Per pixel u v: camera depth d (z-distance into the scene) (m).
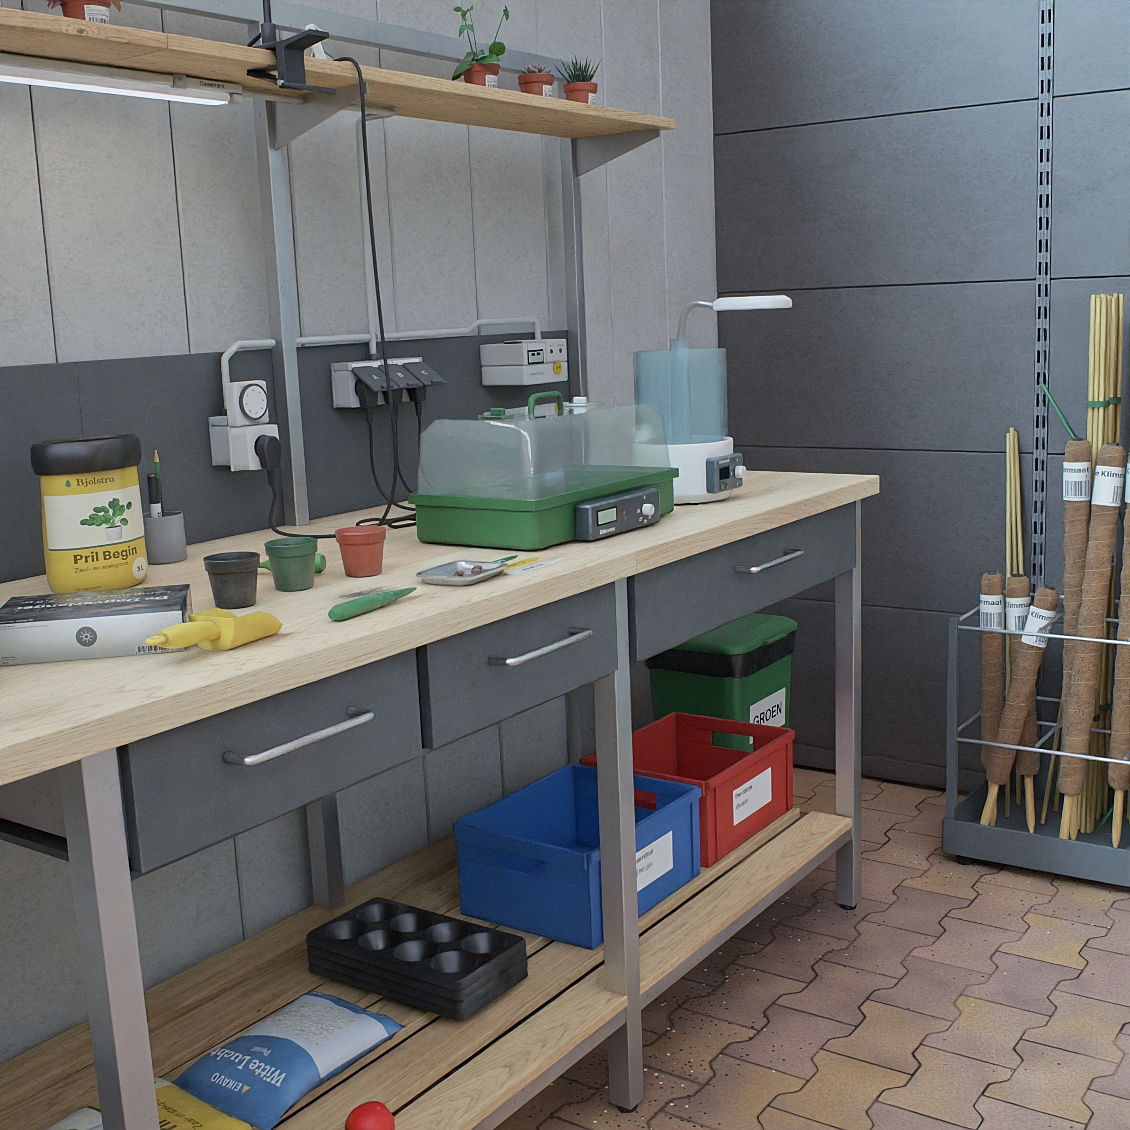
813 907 2.874
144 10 2.098
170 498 2.162
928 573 3.421
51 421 1.976
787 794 2.832
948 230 3.240
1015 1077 2.210
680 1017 2.450
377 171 2.546
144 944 2.232
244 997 2.153
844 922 2.797
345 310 2.505
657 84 3.311
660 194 3.358
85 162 2.035
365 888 2.552
